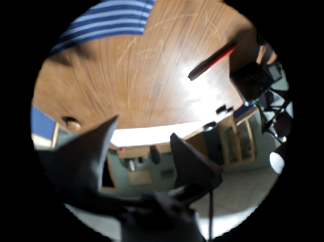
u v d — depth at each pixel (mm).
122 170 2027
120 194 1508
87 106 127
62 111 85
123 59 77
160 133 461
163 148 2265
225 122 1714
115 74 95
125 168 2094
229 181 1072
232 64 91
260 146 671
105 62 69
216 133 3865
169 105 213
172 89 159
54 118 76
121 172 1980
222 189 938
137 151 2039
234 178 1032
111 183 2632
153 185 2040
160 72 115
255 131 916
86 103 118
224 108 291
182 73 123
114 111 180
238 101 286
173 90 162
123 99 152
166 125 356
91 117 168
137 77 114
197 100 216
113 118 68
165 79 131
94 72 73
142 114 226
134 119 243
